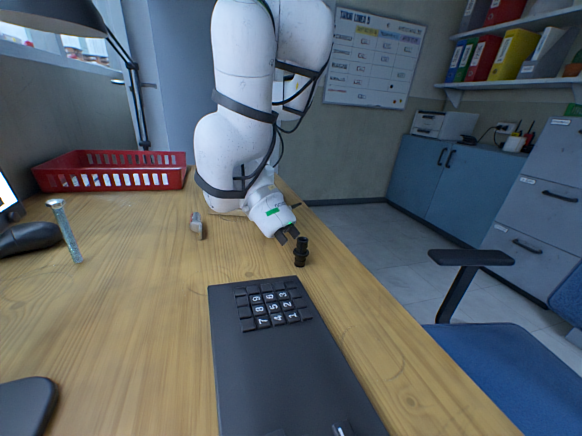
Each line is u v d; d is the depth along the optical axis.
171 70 2.570
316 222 0.591
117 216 0.539
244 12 0.258
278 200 0.431
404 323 0.329
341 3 1.838
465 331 0.679
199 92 2.745
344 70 2.059
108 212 0.553
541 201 1.384
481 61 1.919
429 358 0.285
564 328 1.324
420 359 0.283
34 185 0.634
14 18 0.376
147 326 0.294
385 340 0.302
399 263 1.769
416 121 2.362
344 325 0.318
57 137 0.748
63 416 0.208
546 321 1.361
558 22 1.591
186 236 0.486
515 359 0.601
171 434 0.203
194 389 0.235
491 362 0.589
